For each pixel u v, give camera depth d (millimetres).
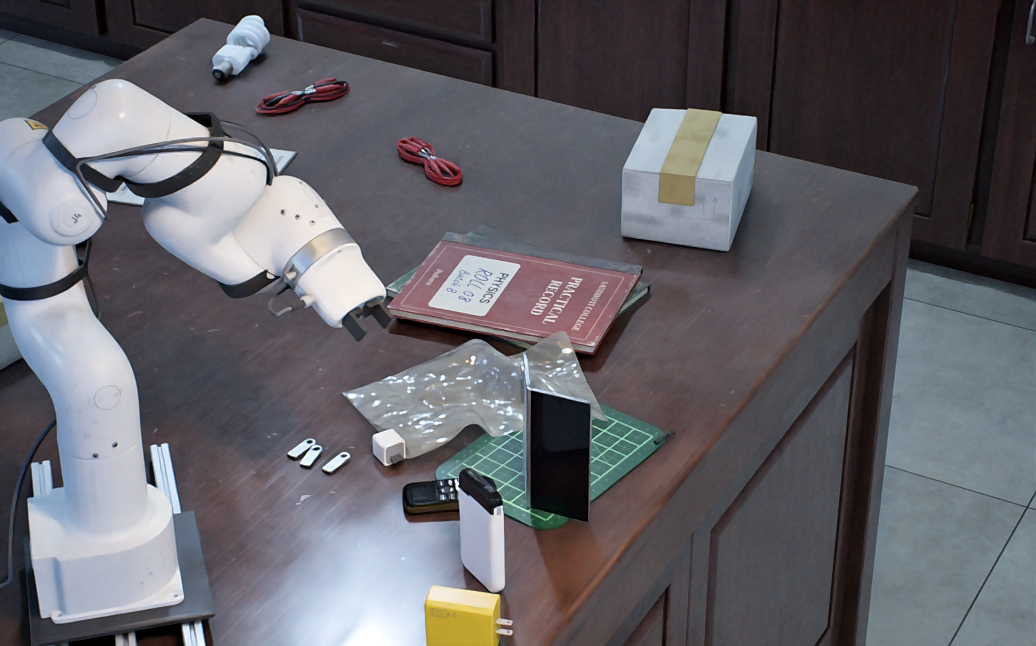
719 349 2551
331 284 1993
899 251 2921
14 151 1901
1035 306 4355
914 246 4508
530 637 2084
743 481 2619
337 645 2074
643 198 2748
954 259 4476
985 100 4196
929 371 4139
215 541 2218
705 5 4401
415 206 2867
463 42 4784
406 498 2261
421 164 2974
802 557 2959
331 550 2205
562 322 2555
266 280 2032
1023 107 4160
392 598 2136
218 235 1973
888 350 3009
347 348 2550
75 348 1976
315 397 2456
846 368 2913
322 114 3115
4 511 2264
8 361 2508
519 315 2569
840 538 3130
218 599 2135
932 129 4281
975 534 3684
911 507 3750
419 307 2585
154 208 1956
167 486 2275
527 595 2141
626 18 4511
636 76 4569
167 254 2749
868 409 3060
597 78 4622
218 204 1943
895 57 4242
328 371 2505
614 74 4595
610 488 2301
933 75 4220
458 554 2199
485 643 2047
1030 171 4218
